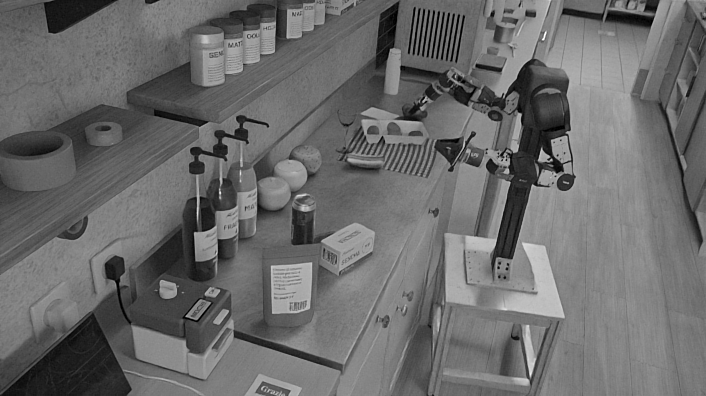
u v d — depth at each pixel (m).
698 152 3.842
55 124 1.034
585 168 4.292
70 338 1.017
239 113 1.667
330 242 1.500
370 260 1.571
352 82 2.534
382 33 2.860
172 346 1.159
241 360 1.237
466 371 2.324
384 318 1.541
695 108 4.266
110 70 1.133
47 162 0.837
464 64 2.788
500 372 2.528
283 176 1.797
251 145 1.787
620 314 2.922
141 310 1.143
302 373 1.221
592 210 3.779
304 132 2.133
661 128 5.084
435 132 2.317
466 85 2.255
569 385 2.498
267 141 1.890
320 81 2.215
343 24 1.757
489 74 2.985
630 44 7.426
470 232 3.090
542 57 5.826
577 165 4.324
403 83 2.766
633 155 4.557
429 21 2.753
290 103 1.994
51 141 0.900
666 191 4.089
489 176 2.955
